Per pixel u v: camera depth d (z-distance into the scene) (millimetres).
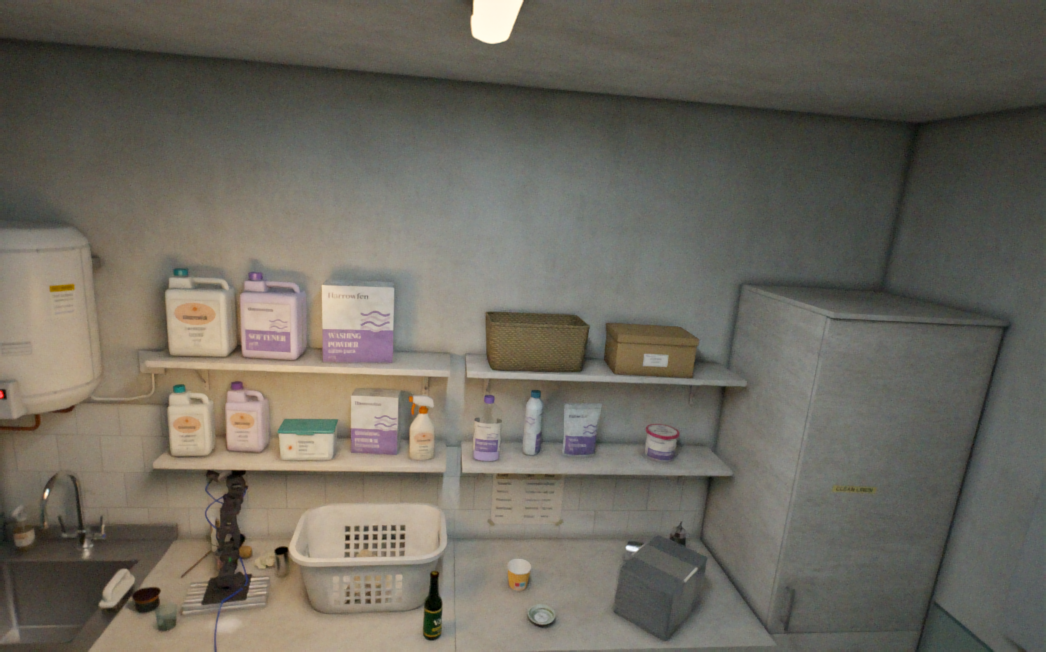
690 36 1314
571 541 2478
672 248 2254
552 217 2177
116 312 2095
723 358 2389
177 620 1889
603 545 2466
